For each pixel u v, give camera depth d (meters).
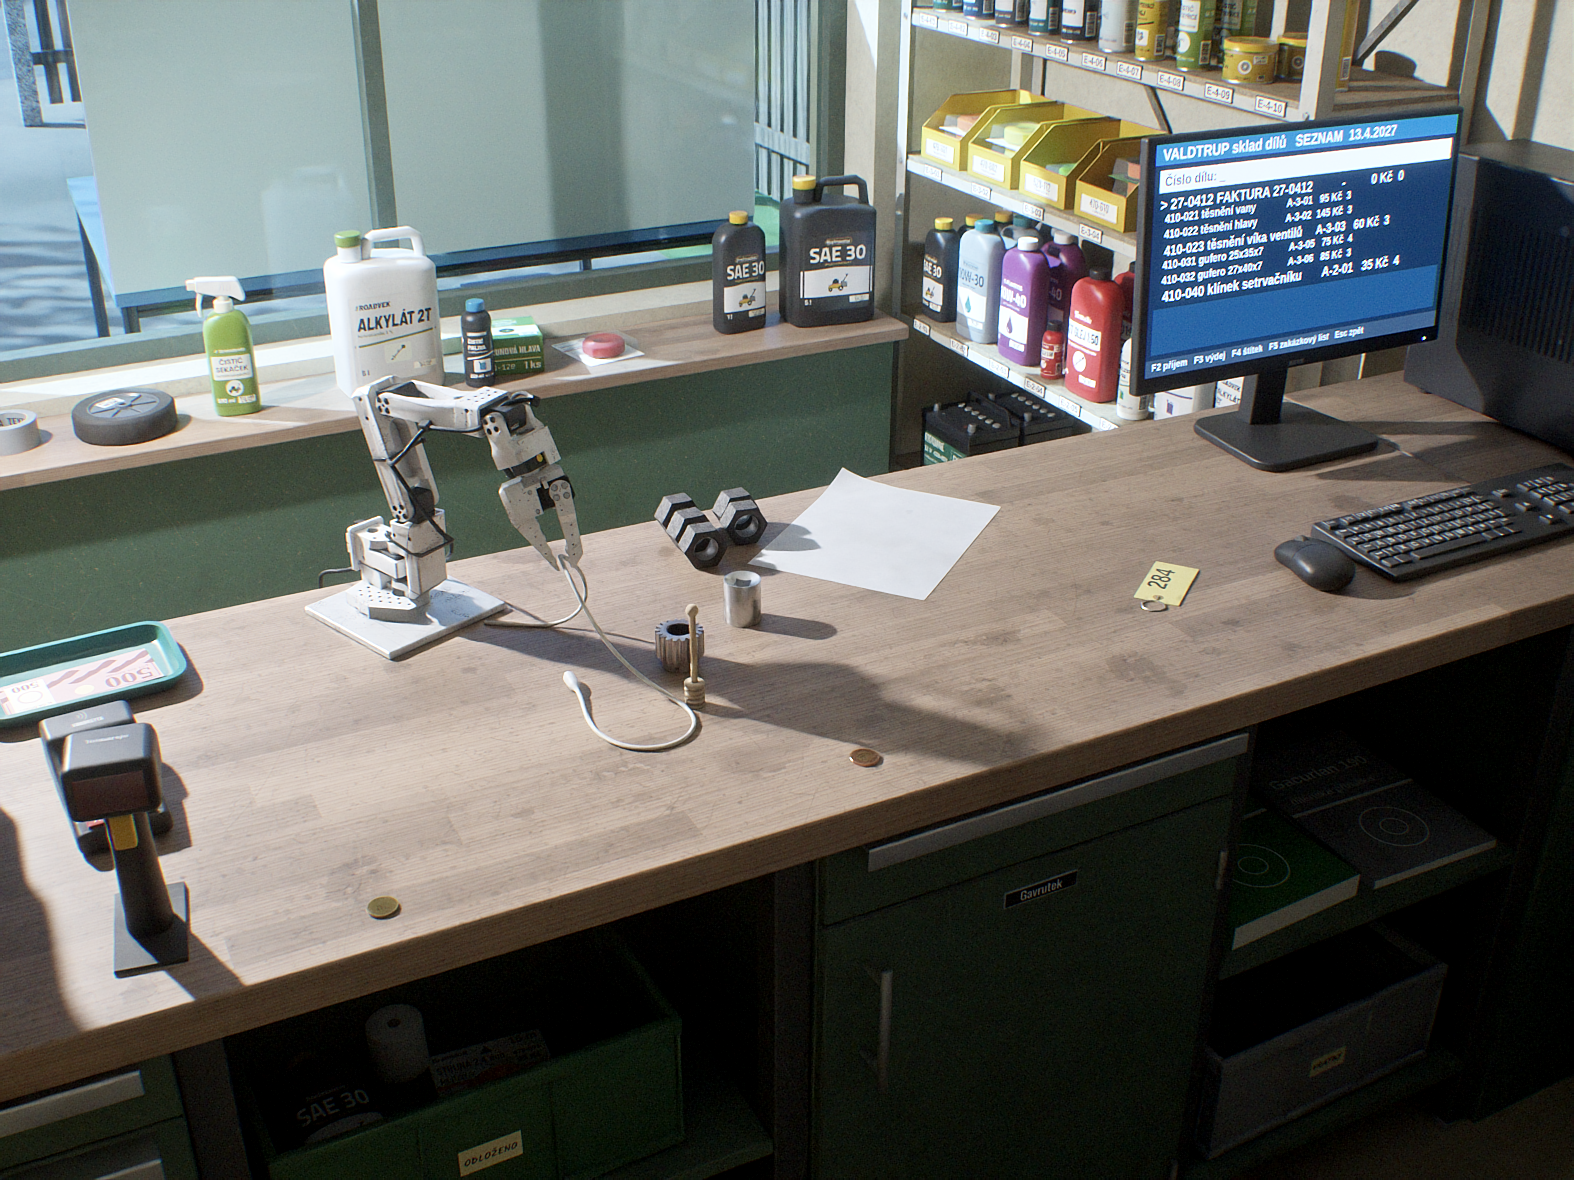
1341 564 1.843
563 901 1.356
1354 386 2.460
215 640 1.740
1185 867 1.771
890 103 3.585
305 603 1.817
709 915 1.842
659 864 1.393
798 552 1.936
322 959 1.279
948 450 3.629
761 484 3.539
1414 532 1.949
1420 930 2.365
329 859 1.396
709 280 3.705
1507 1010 2.269
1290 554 1.881
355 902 1.344
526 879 1.374
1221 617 1.796
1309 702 1.703
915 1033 1.676
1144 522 2.017
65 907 1.333
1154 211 2.015
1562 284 2.161
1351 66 2.779
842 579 1.874
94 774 1.171
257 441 2.963
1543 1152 2.308
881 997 1.571
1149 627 1.775
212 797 1.477
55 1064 1.199
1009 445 3.601
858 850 1.537
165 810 1.420
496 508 3.272
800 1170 1.715
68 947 1.288
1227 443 2.216
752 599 1.760
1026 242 3.236
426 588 1.751
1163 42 2.786
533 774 1.515
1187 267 2.069
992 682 1.669
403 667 1.691
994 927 1.666
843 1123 1.682
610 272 3.600
